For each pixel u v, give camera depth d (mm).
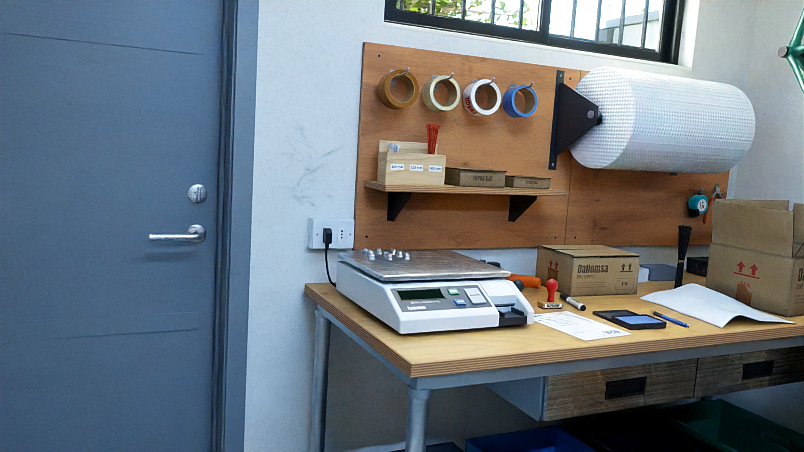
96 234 1703
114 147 1693
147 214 1750
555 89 2096
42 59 1599
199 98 1765
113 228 1719
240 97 1692
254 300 1793
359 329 1457
